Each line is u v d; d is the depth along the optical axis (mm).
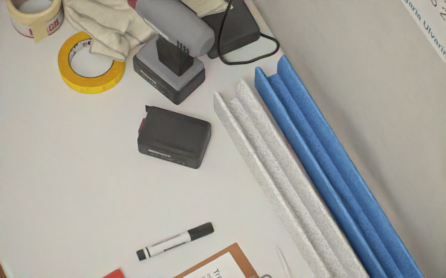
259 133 2005
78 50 2089
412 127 1754
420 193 1838
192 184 1977
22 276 1901
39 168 1988
